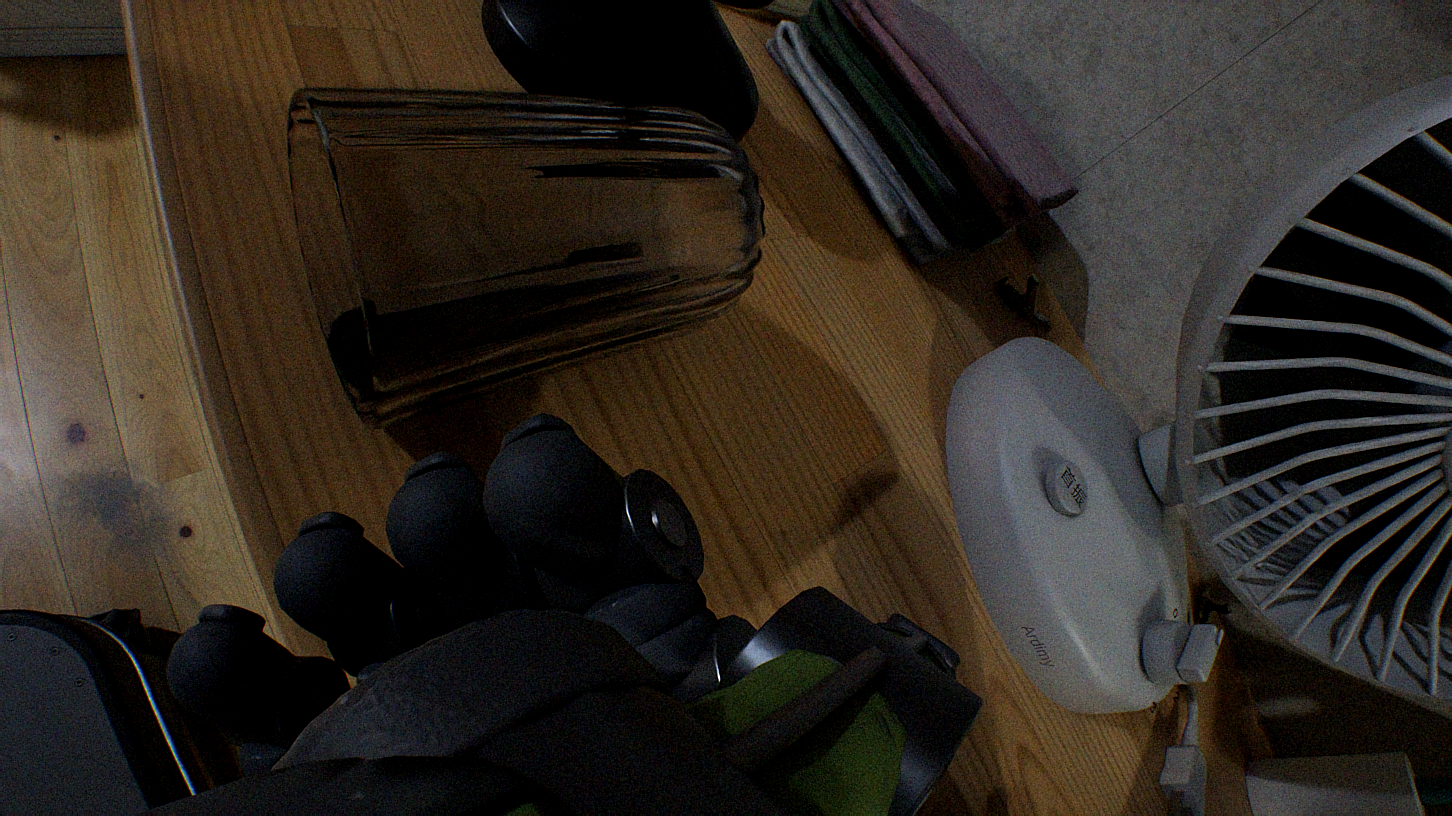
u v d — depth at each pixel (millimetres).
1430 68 225
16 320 592
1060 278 429
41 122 679
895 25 265
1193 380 164
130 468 631
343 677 72
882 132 319
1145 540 221
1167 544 237
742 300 207
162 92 113
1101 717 239
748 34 313
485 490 58
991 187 248
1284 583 165
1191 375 165
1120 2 328
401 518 62
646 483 68
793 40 297
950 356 280
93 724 383
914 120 285
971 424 237
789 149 275
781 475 183
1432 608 134
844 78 293
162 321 716
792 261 235
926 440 238
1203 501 175
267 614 675
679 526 68
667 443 164
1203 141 325
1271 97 288
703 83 206
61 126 697
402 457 120
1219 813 281
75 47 730
